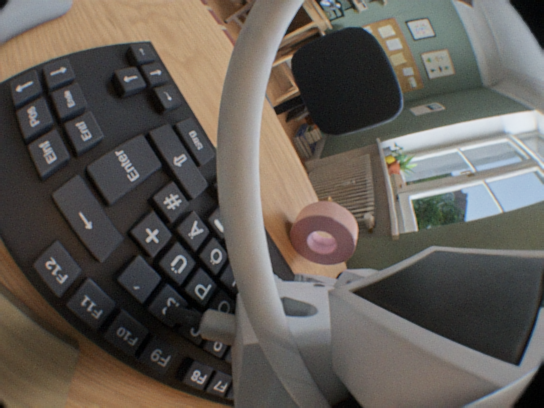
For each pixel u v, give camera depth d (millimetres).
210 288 101
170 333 81
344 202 1324
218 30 179
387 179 1147
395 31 1554
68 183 53
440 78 1636
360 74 543
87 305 50
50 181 51
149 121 96
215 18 1355
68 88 51
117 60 78
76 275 50
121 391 59
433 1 881
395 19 1432
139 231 77
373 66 505
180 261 90
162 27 117
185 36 138
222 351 94
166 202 91
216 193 123
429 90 1850
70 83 54
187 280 94
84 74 62
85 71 62
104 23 74
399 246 784
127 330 60
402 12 1299
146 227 80
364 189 1294
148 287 74
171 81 112
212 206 125
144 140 85
